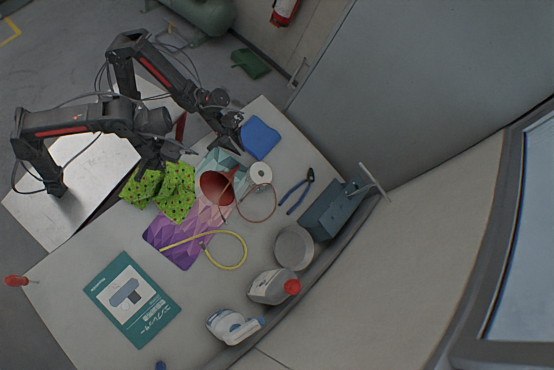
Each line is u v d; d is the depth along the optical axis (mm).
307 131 954
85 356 772
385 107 596
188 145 1900
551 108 150
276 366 499
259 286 716
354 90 661
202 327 784
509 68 220
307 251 812
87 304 821
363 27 508
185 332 782
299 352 479
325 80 736
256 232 860
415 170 603
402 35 427
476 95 328
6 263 1716
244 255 835
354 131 752
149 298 813
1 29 2438
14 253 1734
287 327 621
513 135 258
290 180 906
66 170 1031
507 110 265
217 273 830
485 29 231
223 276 826
